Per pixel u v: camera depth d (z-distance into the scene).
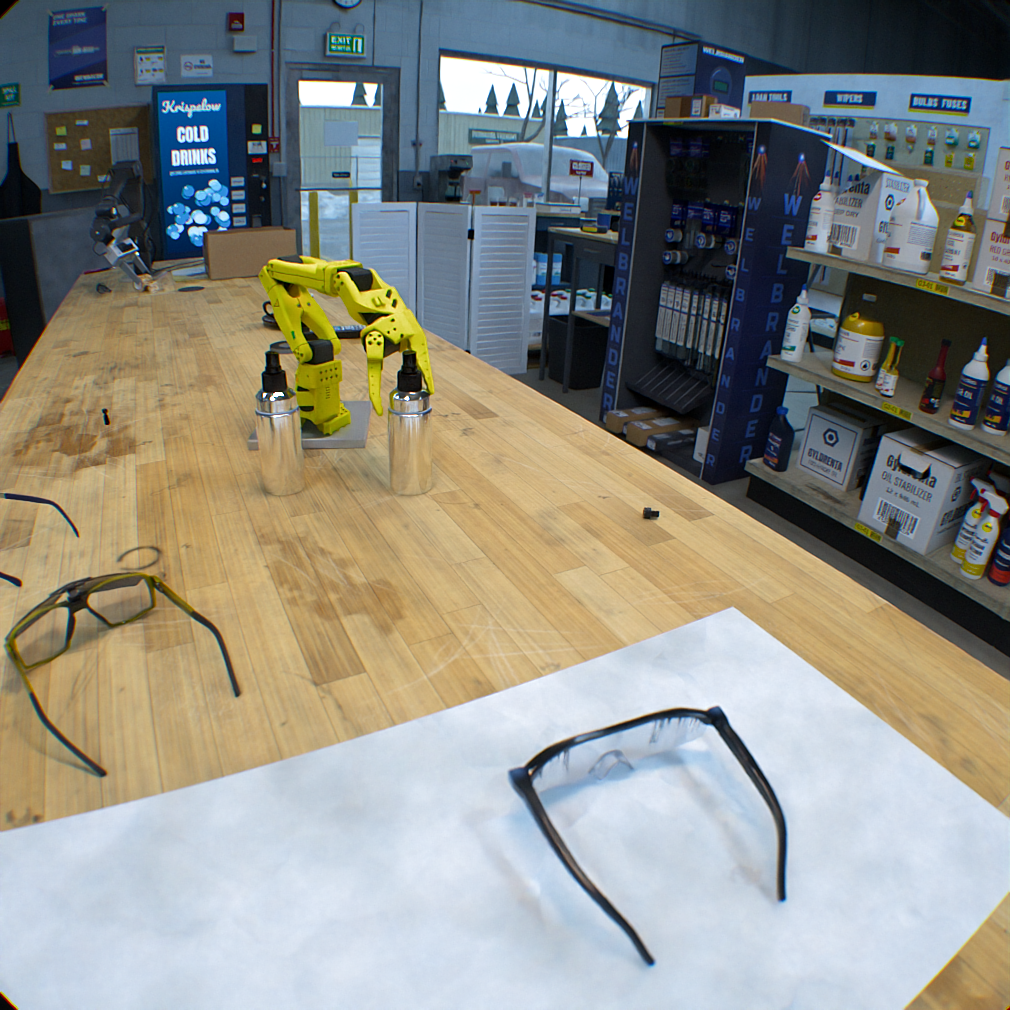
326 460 0.848
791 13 6.541
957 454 1.911
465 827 0.382
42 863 0.318
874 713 0.477
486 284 3.693
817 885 0.345
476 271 3.622
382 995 0.284
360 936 0.312
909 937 0.307
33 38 3.580
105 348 1.342
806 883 0.347
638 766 0.431
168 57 4.157
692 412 3.138
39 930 0.280
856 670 0.524
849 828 0.381
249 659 0.503
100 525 0.669
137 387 1.096
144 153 4.401
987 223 1.602
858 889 0.340
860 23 7.068
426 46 5.049
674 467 2.895
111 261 1.914
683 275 2.879
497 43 5.309
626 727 0.410
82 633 0.510
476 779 0.416
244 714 0.451
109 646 0.499
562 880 0.352
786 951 0.308
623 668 0.521
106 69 3.973
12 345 4.209
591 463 0.881
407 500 0.760
